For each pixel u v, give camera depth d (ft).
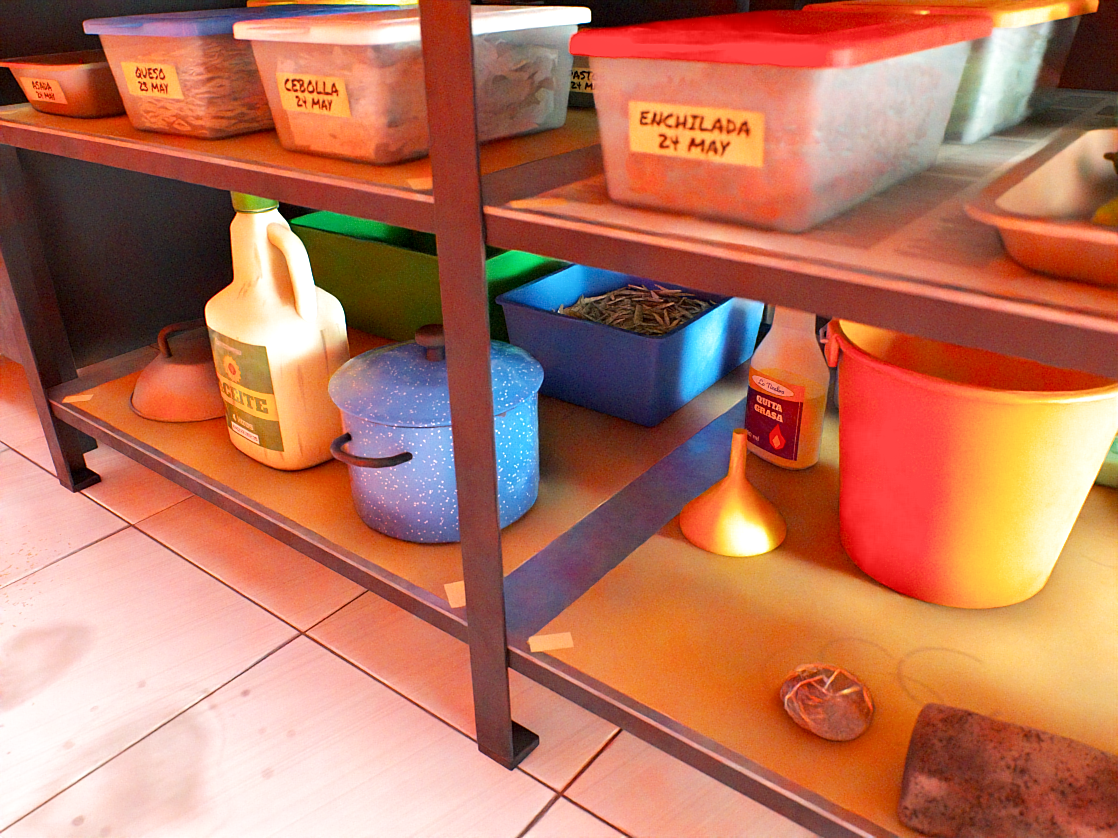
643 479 3.109
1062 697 2.157
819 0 4.441
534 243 1.809
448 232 1.925
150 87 2.637
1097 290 1.325
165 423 3.560
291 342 2.982
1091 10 2.558
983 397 2.083
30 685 2.925
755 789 1.998
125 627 3.177
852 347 2.331
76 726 2.762
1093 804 1.668
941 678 2.226
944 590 2.437
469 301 1.963
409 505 2.711
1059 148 1.771
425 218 1.976
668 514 2.912
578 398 3.586
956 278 1.384
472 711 2.792
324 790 2.534
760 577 2.604
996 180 1.534
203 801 2.507
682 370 3.451
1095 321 1.233
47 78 3.028
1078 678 2.212
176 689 2.898
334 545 2.797
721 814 2.435
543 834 2.391
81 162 3.993
